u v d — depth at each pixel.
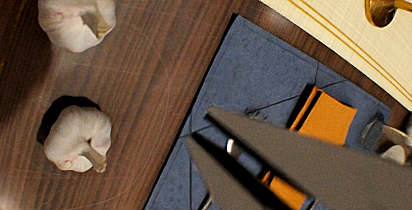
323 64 0.468
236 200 0.079
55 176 0.328
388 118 0.642
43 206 0.333
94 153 0.269
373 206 0.057
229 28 0.359
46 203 0.334
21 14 0.251
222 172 0.086
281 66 0.423
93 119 0.288
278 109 0.453
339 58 0.483
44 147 0.287
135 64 0.326
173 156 0.391
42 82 0.285
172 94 0.362
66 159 0.282
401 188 0.055
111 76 0.318
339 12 0.442
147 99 0.349
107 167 0.356
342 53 0.479
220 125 0.094
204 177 0.089
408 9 0.436
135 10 0.304
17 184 0.308
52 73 0.287
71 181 0.340
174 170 0.402
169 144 0.386
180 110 0.375
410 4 0.432
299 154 0.073
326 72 0.475
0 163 0.290
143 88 0.341
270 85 0.427
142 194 0.396
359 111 0.567
